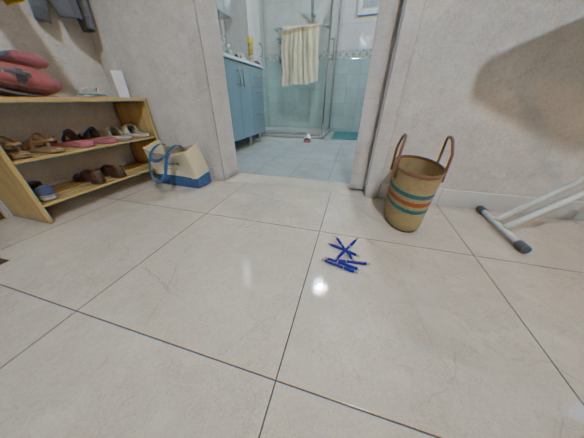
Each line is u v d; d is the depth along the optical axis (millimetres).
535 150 939
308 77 2640
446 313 575
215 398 411
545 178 979
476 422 381
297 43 2500
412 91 955
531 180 998
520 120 902
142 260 759
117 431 370
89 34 1235
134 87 1330
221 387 427
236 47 2439
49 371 451
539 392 420
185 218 1025
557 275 700
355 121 3578
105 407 399
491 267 732
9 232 915
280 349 491
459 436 365
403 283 668
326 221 1003
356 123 3589
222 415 389
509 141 948
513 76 842
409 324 546
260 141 2839
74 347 494
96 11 1162
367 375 446
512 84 854
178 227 954
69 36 1154
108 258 769
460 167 1053
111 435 366
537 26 762
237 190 1338
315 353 484
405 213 871
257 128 2567
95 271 711
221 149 1397
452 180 1092
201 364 463
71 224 974
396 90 960
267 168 1760
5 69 818
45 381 435
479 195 1084
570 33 749
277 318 561
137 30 1153
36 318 559
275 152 2281
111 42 1226
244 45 2407
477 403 405
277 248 822
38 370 452
